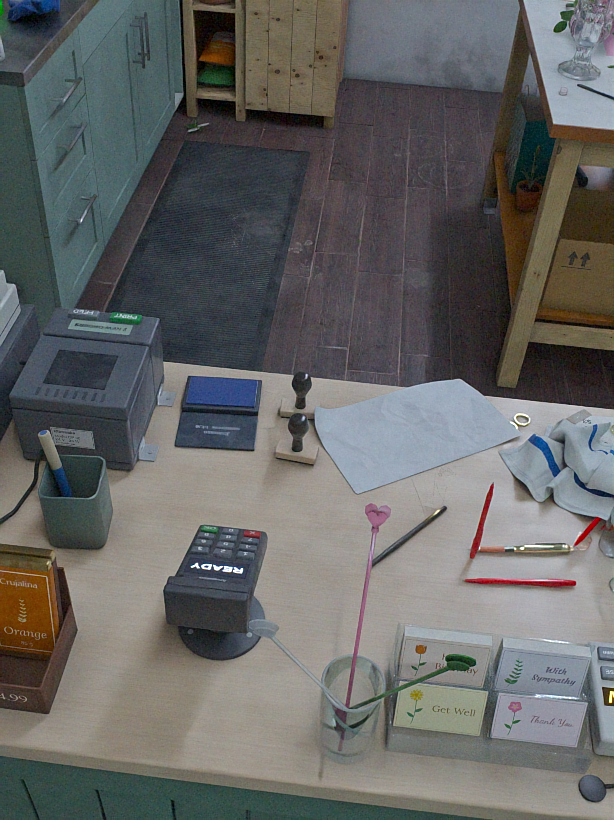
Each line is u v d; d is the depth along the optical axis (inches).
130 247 126.82
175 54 150.03
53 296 102.43
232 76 157.77
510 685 36.01
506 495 45.78
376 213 137.07
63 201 100.15
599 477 45.10
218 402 49.17
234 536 38.60
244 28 147.41
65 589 36.51
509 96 127.35
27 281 101.34
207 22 166.43
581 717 35.00
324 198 139.93
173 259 124.75
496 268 127.26
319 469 46.52
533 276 96.52
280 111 155.88
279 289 120.81
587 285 100.85
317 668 37.87
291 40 147.19
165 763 34.48
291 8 143.62
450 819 35.64
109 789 37.27
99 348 45.79
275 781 34.28
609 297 101.62
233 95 156.59
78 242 108.03
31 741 34.84
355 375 108.24
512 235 115.34
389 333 114.75
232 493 45.00
